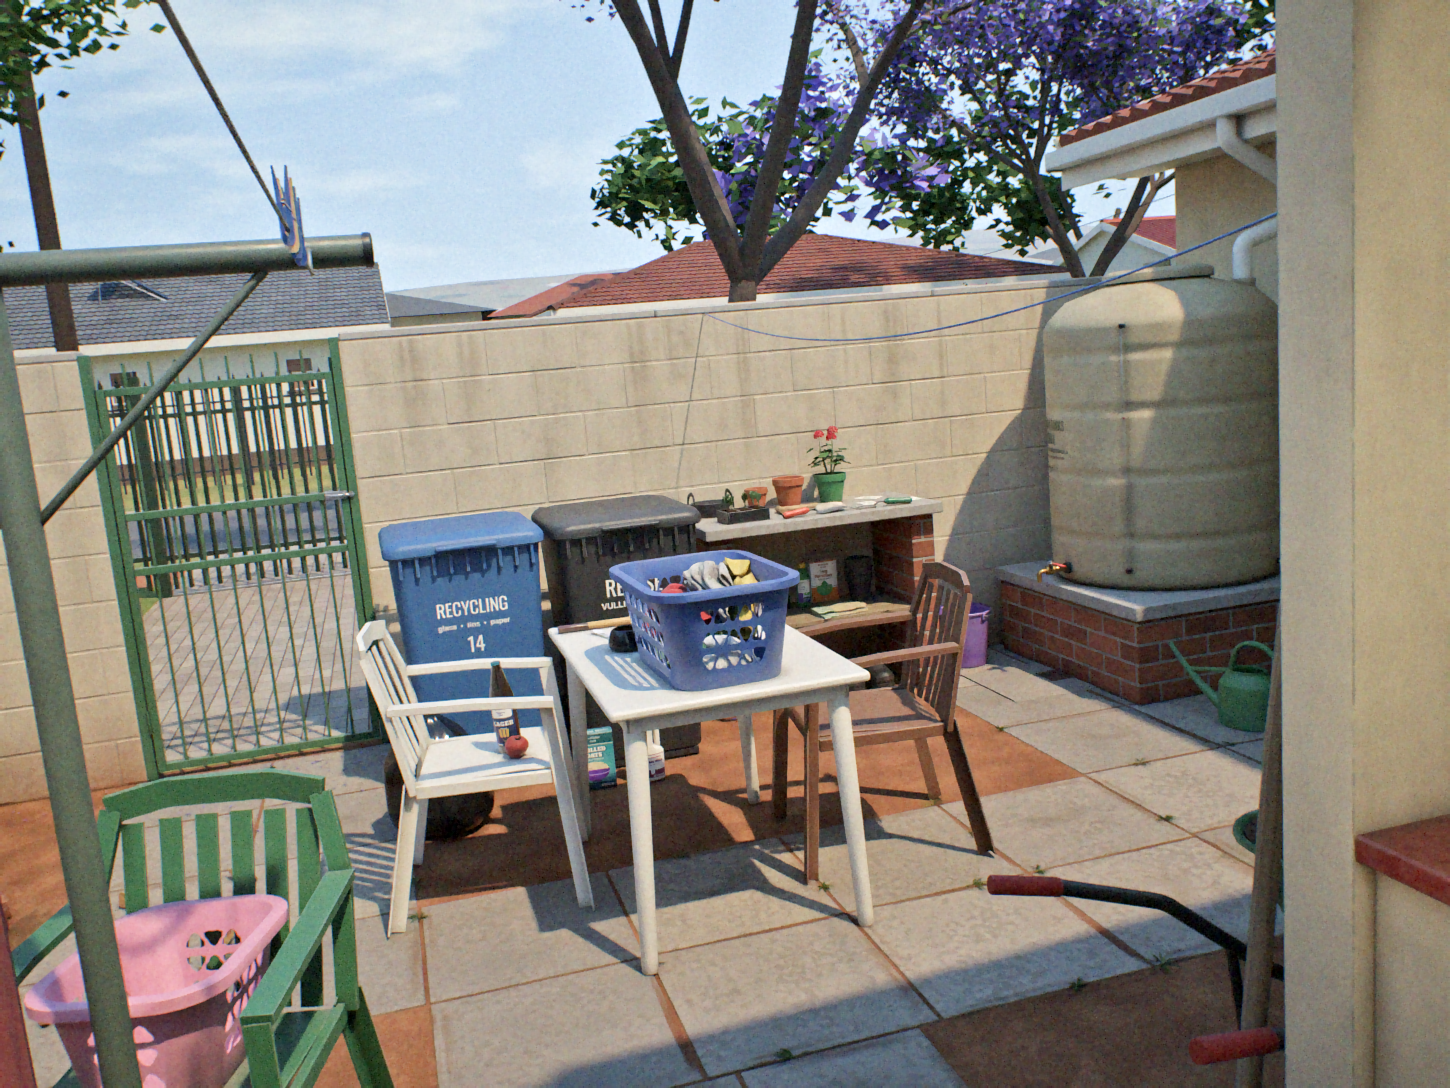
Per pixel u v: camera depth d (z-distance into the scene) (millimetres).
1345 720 1406
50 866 4222
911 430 5839
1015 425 5992
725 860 3784
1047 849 3668
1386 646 1394
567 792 3497
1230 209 5704
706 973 3101
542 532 4501
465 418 5238
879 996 2922
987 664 5769
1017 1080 2556
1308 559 1431
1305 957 1522
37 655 1565
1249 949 1765
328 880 2235
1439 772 1442
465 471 5268
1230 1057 1637
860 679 3144
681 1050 2764
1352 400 1336
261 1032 1827
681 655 3073
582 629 3915
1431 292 1346
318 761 5144
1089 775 4240
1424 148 1318
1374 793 1418
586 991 3064
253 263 1582
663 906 3502
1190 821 3783
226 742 5549
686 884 3635
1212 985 2854
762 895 3519
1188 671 4786
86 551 4886
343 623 8112
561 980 3129
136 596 4962
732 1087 2610
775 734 4015
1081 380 5167
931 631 3904
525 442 5324
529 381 5294
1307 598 1440
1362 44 1278
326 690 6349
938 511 5316
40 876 4138
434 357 5169
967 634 5681
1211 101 4933
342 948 2274
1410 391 1356
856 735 3573
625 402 5430
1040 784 4203
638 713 2986
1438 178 1328
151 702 5031
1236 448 4992
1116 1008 2792
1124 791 4069
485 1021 2962
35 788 4949
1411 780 1431
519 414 5300
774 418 5634
